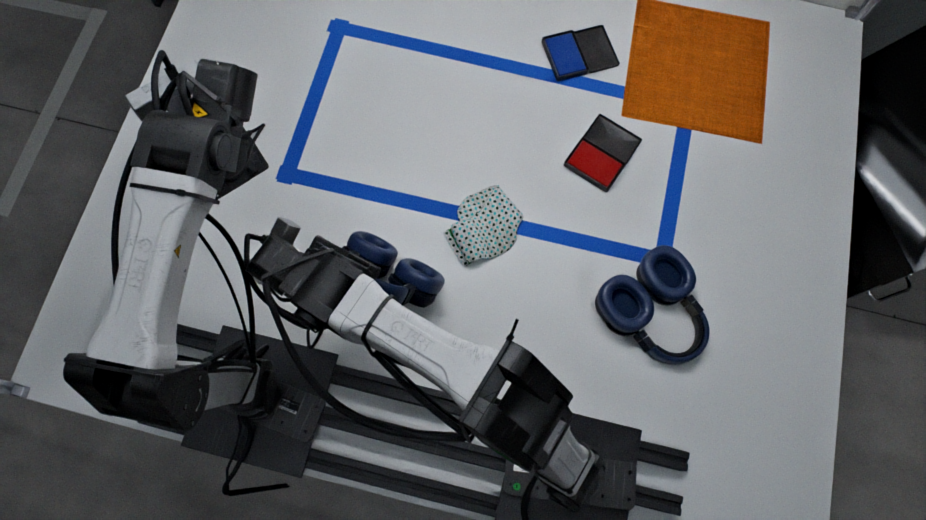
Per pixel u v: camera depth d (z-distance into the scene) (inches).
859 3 50.72
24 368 41.97
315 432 40.03
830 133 48.36
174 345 24.52
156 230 23.35
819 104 49.07
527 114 48.23
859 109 60.31
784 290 44.67
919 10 68.19
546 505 38.91
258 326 43.15
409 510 66.71
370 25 50.22
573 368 42.79
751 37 50.66
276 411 39.79
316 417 39.74
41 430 68.14
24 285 72.71
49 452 67.51
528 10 50.94
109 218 45.14
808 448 41.58
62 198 75.89
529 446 25.39
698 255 45.28
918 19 69.34
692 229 45.84
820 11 51.61
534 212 45.95
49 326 42.82
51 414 68.65
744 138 48.02
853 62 50.27
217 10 50.35
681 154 47.54
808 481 40.98
